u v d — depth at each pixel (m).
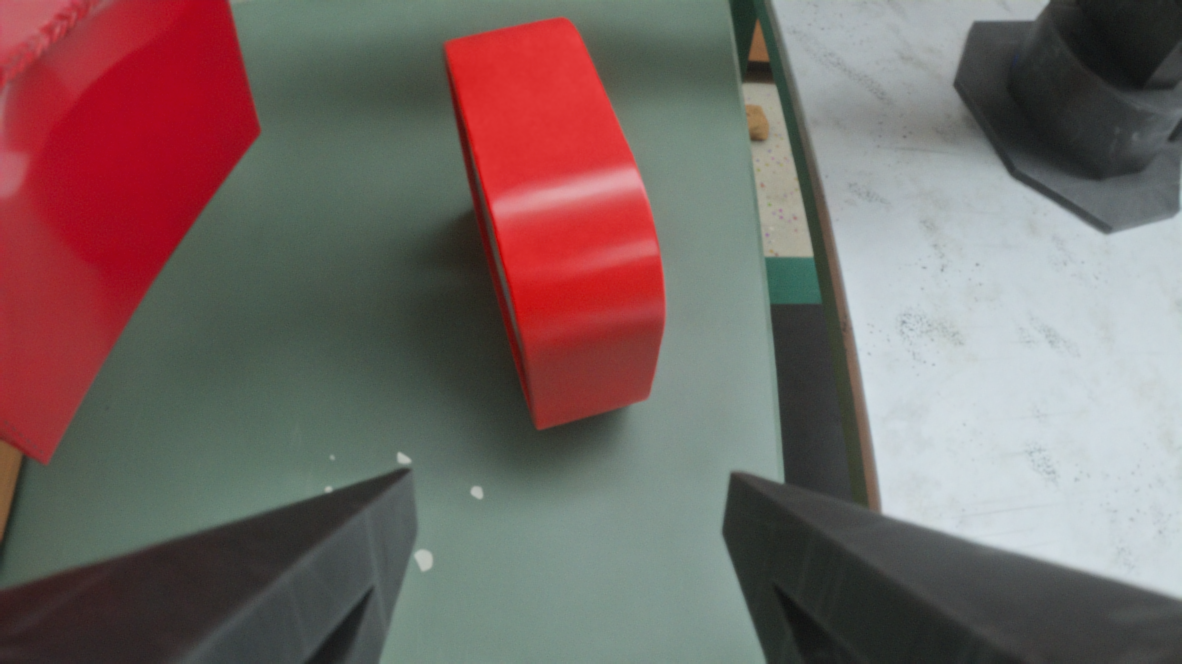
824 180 0.434
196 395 0.266
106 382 0.267
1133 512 0.341
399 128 0.325
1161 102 0.376
